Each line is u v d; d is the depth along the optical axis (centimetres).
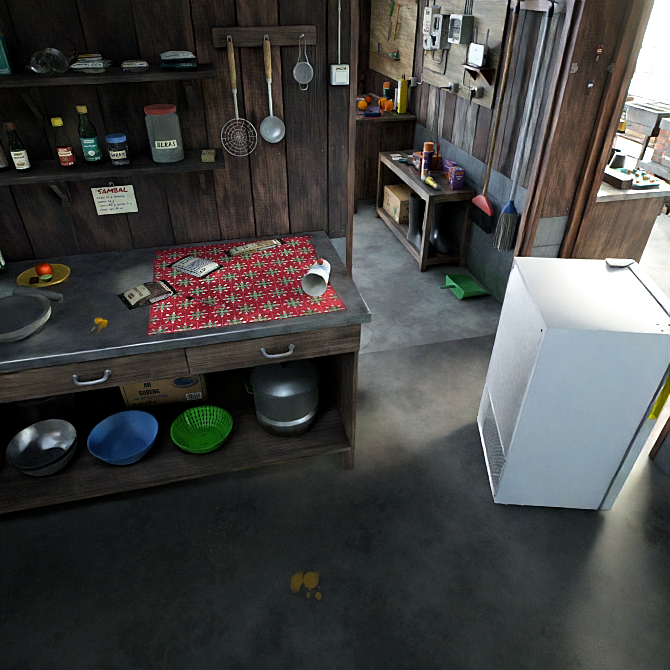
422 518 194.7
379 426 235.1
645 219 274.3
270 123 188.7
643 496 202.8
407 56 409.3
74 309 168.4
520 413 171.6
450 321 307.7
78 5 157.9
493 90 296.1
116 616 163.8
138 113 179.3
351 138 202.1
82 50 164.8
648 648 155.8
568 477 186.7
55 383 154.2
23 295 163.5
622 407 165.3
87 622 162.1
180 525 191.8
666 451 210.2
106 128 179.6
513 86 279.4
